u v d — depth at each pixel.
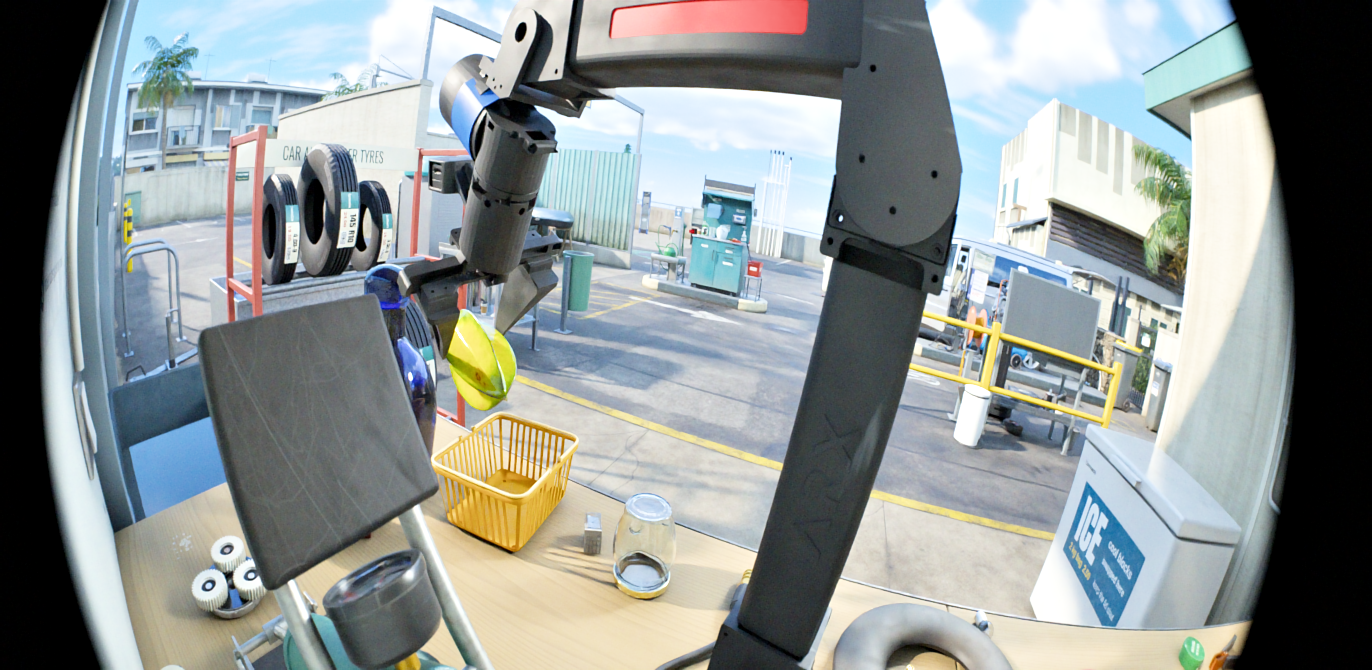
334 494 0.146
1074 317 3.448
